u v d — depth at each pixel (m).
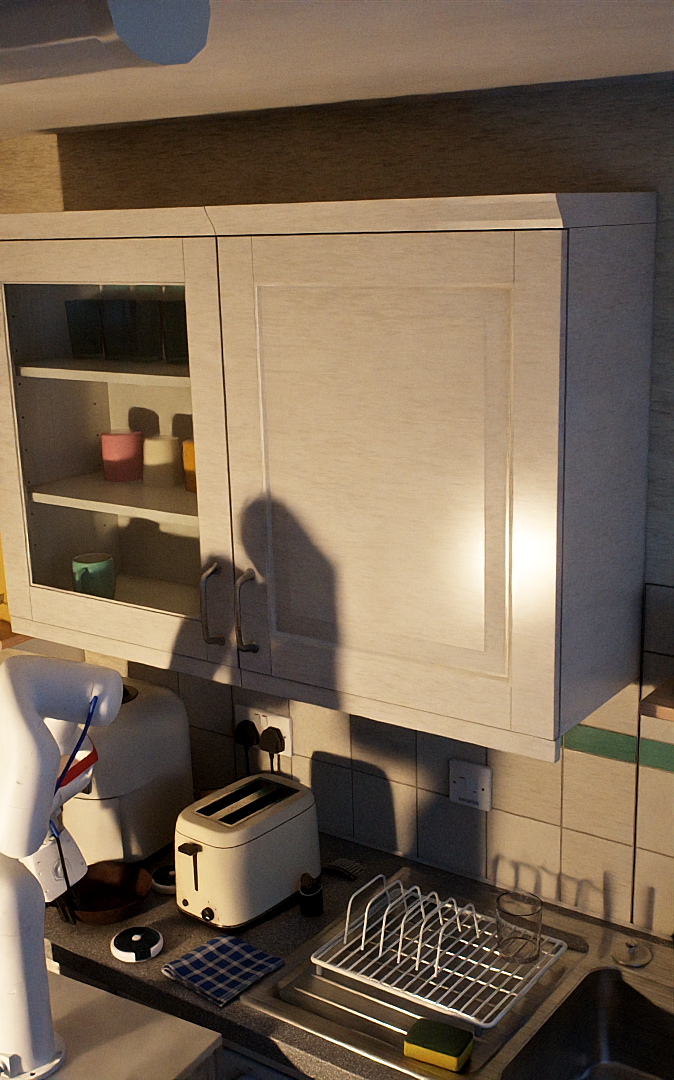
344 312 1.896
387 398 1.885
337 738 2.519
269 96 1.923
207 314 2.049
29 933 1.782
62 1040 1.897
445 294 1.795
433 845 2.439
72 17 0.801
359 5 1.109
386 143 2.151
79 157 2.570
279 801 2.302
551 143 1.981
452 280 1.775
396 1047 1.918
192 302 2.062
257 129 2.299
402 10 1.144
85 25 0.799
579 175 1.967
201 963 2.138
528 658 1.846
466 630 1.900
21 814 1.750
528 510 1.789
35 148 2.637
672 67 1.689
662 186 1.896
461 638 1.908
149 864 2.485
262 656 2.154
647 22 1.266
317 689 2.104
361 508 1.961
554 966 2.117
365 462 1.936
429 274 1.794
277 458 2.040
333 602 2.037
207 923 2.241
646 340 1.937
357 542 1.981
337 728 2.513
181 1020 1.953
